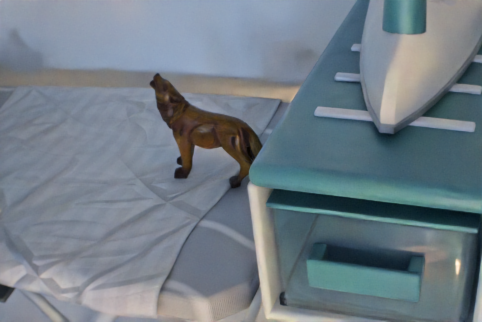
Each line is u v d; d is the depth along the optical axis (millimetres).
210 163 759
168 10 900
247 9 873
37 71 1014
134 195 719
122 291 608
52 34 967
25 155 796
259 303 610
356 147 514
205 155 773
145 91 899
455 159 497
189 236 665
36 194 730
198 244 655
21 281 635
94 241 662
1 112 890
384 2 527
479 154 501
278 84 927
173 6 895
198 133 695
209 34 907
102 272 624
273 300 581
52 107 888
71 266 632
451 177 480
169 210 696
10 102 912
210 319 609
